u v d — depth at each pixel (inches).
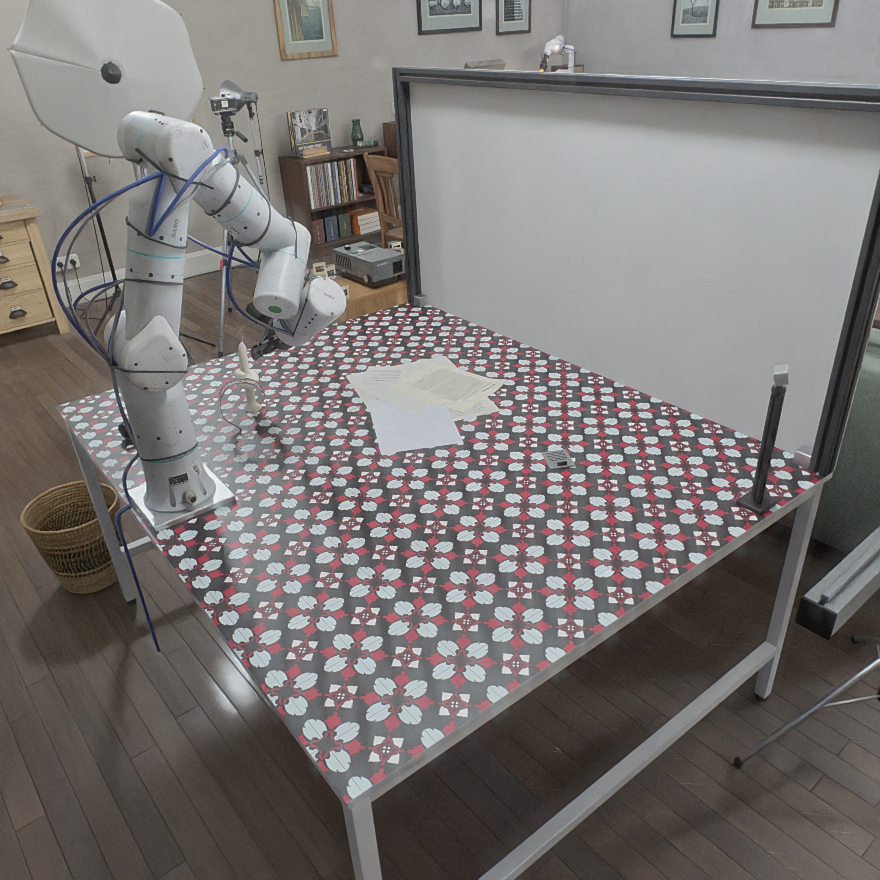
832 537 94.24
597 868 66.81
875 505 88.40
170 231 53.91
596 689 84.18
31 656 92.46
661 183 71.38
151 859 69.33
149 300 55.15
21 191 191.31
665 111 68.47
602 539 60.19
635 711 81.34
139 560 108.08
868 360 85.91
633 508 63.67
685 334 75.09
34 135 188.75
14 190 190.24
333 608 54.58
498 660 49.55
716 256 69.34
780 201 62.79
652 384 80.75
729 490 65.35
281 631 52.77
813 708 72.45
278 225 63.60
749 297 68.07
